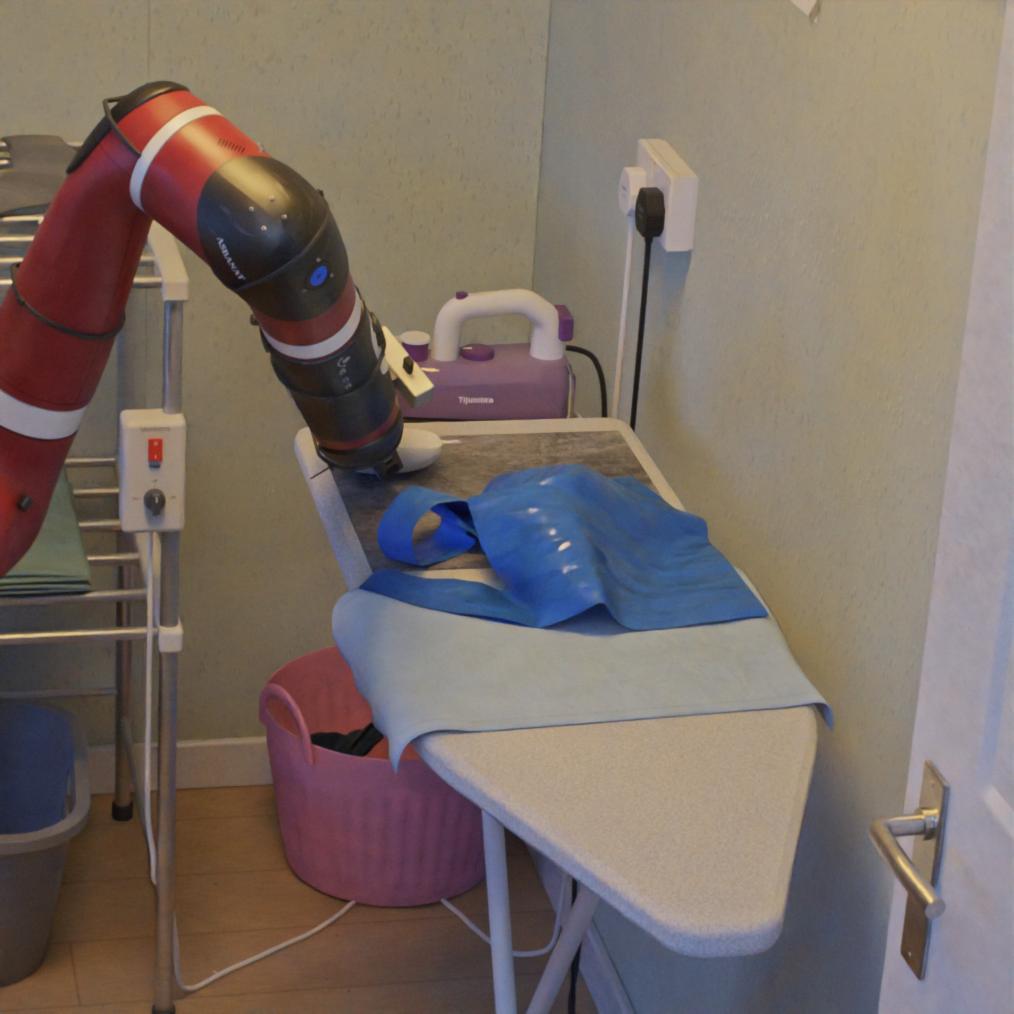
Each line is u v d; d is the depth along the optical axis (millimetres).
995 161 2103
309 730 4176
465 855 3997
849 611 2844
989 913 2177
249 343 4028
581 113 3789
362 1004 3788
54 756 3938
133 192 2452
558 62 3898
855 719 2838
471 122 3969
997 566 2134
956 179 2537
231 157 2416
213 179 2402
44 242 2510
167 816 3596
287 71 3886
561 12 3873
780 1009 3100
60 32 3801
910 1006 2336
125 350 3898
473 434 3254
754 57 3076
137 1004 3759
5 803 3981
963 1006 2233
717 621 2850
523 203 4031
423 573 2916
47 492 2639
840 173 2827
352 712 4215
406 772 3881
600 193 3709
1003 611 2132
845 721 2867
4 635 3461
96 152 2462
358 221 3991
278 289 2409
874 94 2728
